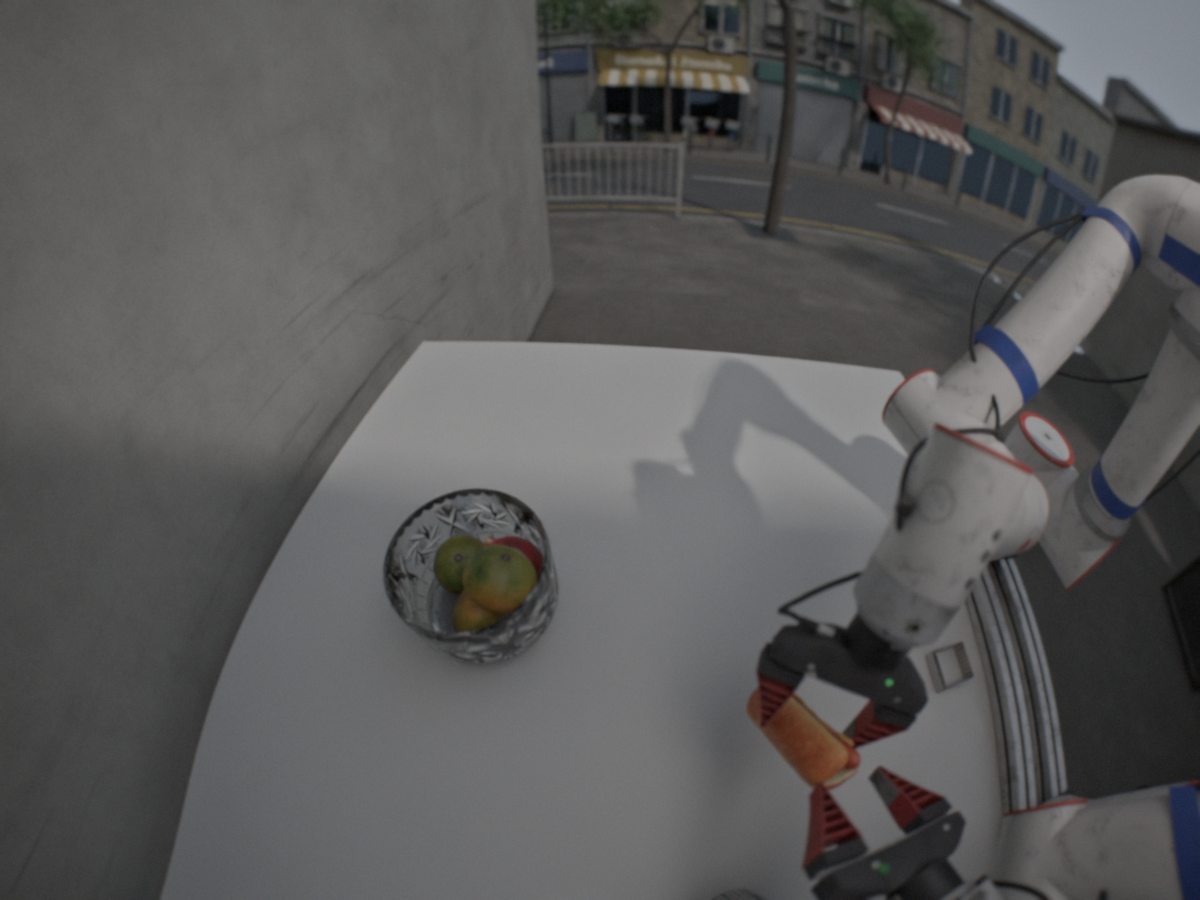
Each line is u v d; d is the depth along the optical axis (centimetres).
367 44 64.1
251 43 32.7
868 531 62.4
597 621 53.3
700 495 69.0
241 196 48.5
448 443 78.1
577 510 66.9
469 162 140.5
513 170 191.1
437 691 45.3
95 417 27.1
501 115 161.6
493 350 102.2
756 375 94.0
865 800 33.2
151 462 38.5
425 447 77.3
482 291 173.9
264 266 59.2
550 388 90.3
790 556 59.9
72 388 22.4
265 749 34.5
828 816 19.9
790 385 91.4
